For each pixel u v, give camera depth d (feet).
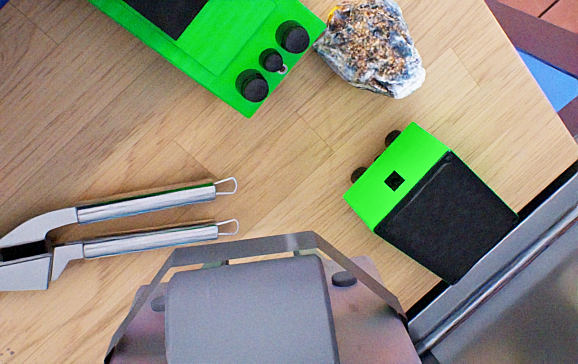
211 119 1.523
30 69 1.357
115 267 1.603
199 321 0.438
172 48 1.299
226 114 1.529
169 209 1.584
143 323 0.542
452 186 1.588
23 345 1.614
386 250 1.840
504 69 1.714
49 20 1.330
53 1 1.318
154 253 1.620
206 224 1.589
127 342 0.514
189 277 0.471
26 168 1.438
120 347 0.508
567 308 1.833
